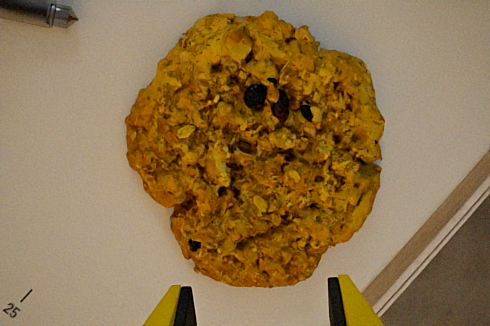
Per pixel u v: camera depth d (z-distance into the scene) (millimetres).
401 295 1296
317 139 199
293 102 200
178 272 206
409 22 213
